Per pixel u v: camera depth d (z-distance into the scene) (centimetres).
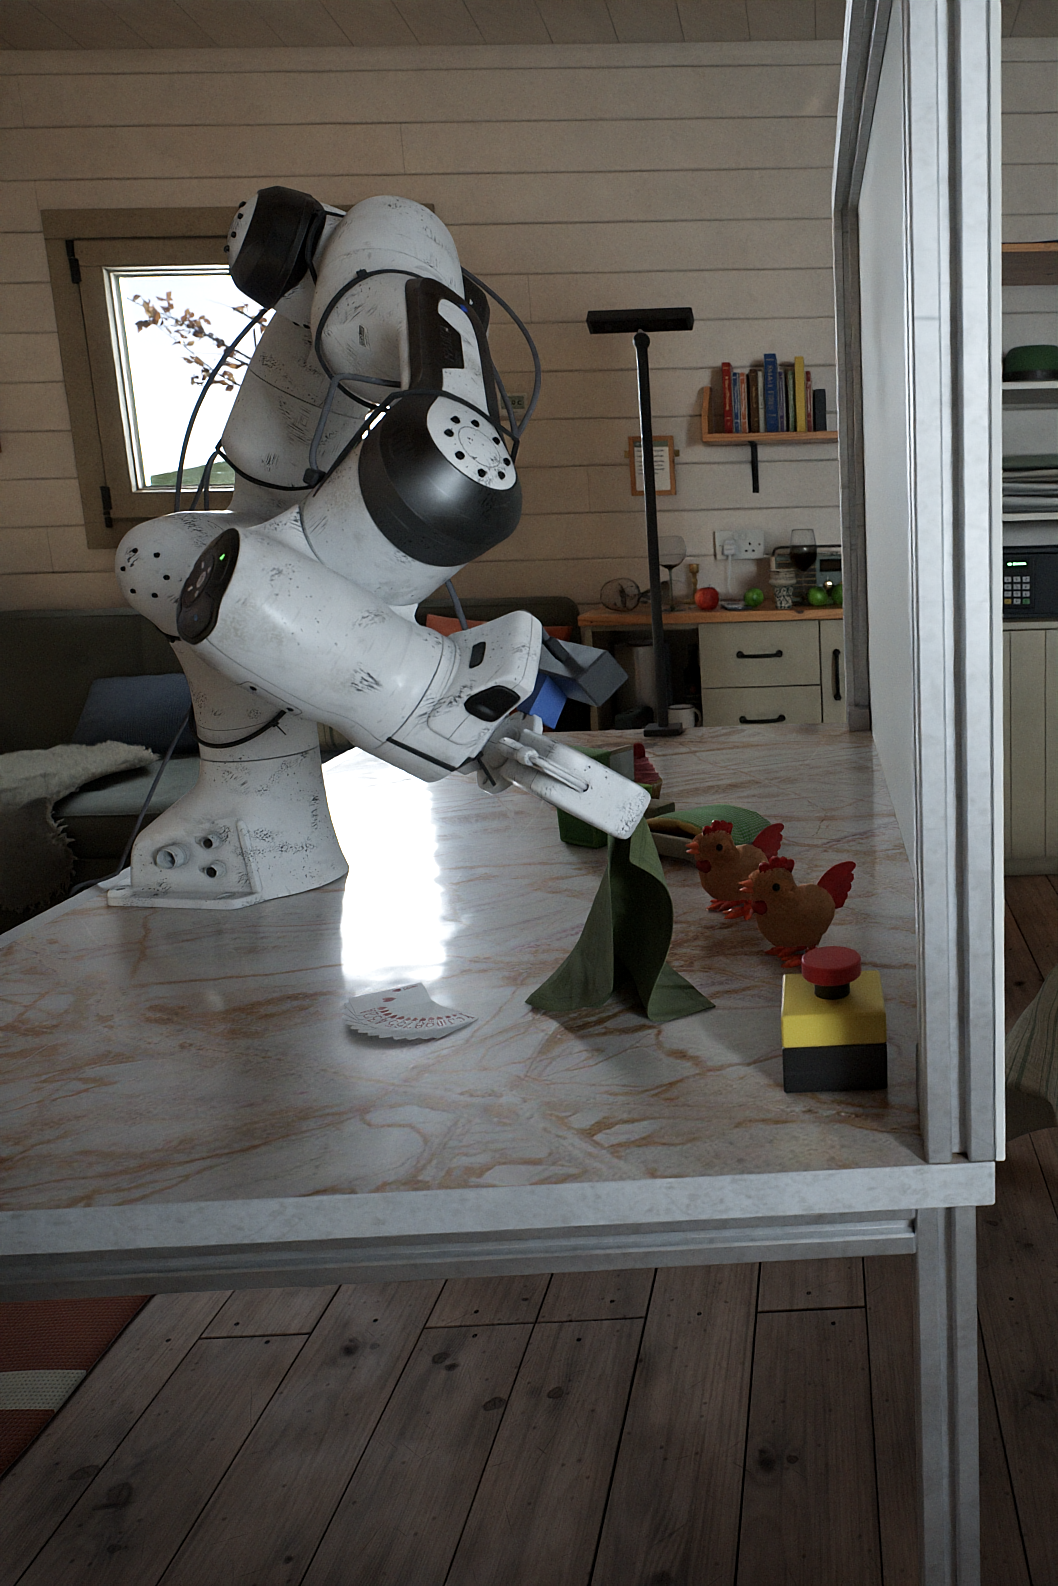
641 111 324.0
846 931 99.3
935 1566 69.4
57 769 265.7
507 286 330.4
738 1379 138.7
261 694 64.4
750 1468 125.7
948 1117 63.3
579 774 68.9
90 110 318.0
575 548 343.9
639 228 329.3
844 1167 63.7
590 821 69.6
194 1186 63.3
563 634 320.8
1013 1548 115.4
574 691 73.8
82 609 323.7
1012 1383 137.0
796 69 324.0
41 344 328.0
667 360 335.8
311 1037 81.3
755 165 327.8
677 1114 69.8
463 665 69.2
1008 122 328.6
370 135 322.1
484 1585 112.6
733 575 347.3
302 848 113.6
